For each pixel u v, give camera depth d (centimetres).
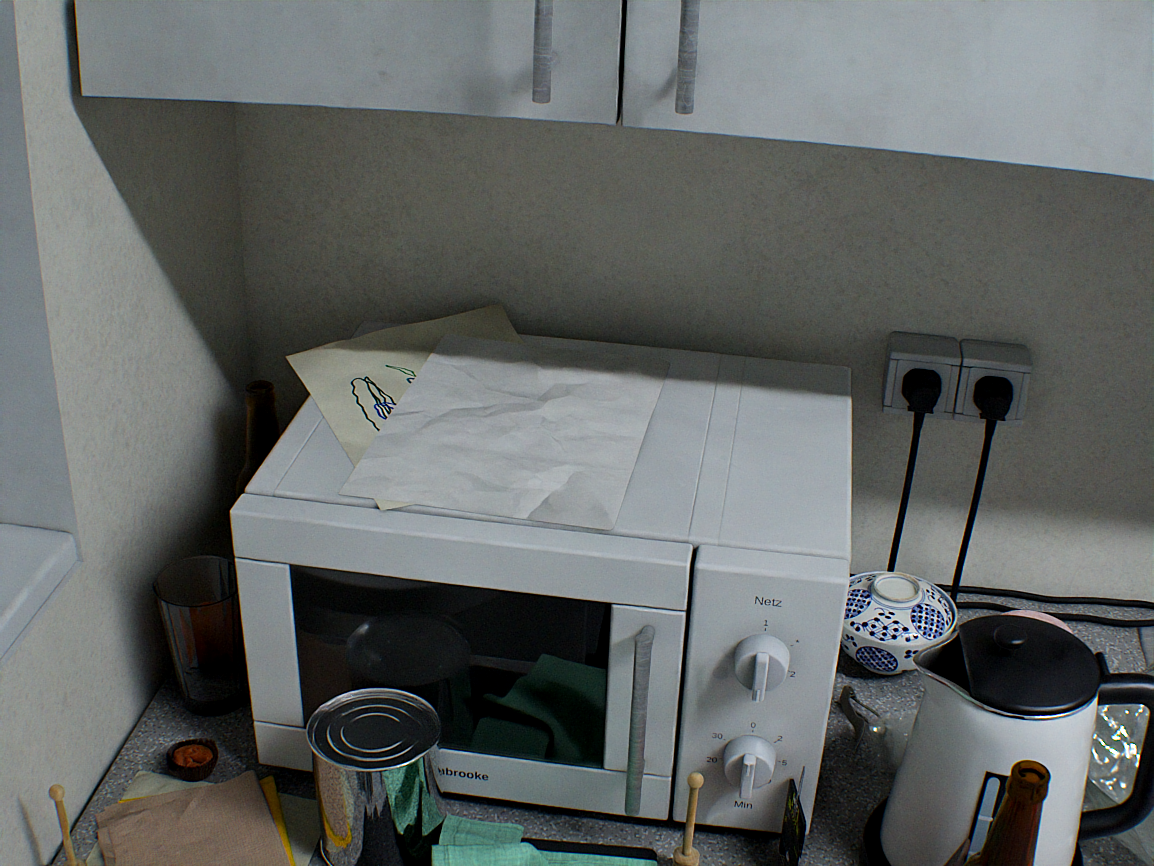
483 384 129.8
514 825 118.0
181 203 129.6
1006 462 145.3
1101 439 142.5
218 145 136.6
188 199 131.1
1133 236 132.3
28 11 97.4
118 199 116.6
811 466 119.4
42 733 111.8
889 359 136.9
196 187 132.6
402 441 120.3
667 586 108.0
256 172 142.3
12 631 106.2
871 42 95.2
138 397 125.2
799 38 95.8
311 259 146.0
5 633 105.1
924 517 149.6
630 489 115.3
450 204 141.0
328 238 144.6
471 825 116.1
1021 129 96.4
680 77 94.0
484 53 99.4
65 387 111.1
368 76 101.4
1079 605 150.3
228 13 100.5
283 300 148.6
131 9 101.3
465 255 143.4
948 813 106.3
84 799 120.4
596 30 97.6
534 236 141.4
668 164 136.0
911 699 136.2
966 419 138.4
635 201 138.2
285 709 119.3
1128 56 92.8
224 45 101.7
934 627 134.9
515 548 108.3
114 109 113.6
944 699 105.1
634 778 111.5
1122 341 137.3
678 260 140.4
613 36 97.6
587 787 118.4
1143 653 143.0
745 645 108.2
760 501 114.4
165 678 137.1
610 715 114.5
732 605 107.9
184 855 113.3
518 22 98.1
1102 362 138.7
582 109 100.4
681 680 114.4
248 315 150.0
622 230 139.8
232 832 116.0
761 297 140.9
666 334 144.2
